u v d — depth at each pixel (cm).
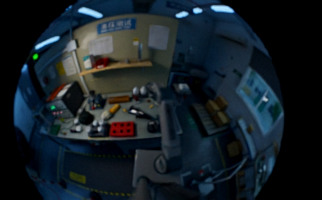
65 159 97.6
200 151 139.3
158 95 39.8
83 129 71.7
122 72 89.5
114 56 71.0
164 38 60.7
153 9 88.2
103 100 99.3
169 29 51.4
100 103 89.5
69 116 75.3
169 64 87.9
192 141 154.1
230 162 111.8
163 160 37.1
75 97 78.8
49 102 48.2
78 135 66.3
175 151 35.7
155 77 101.8
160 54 76.8
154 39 61.5
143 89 100.0
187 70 206.6
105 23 35.9
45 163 60.3
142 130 77.9
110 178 100.6
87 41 45.8
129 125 79.2
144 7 62.2
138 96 104.5
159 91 39.5
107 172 106.6
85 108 90.6
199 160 127.2
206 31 130.3
